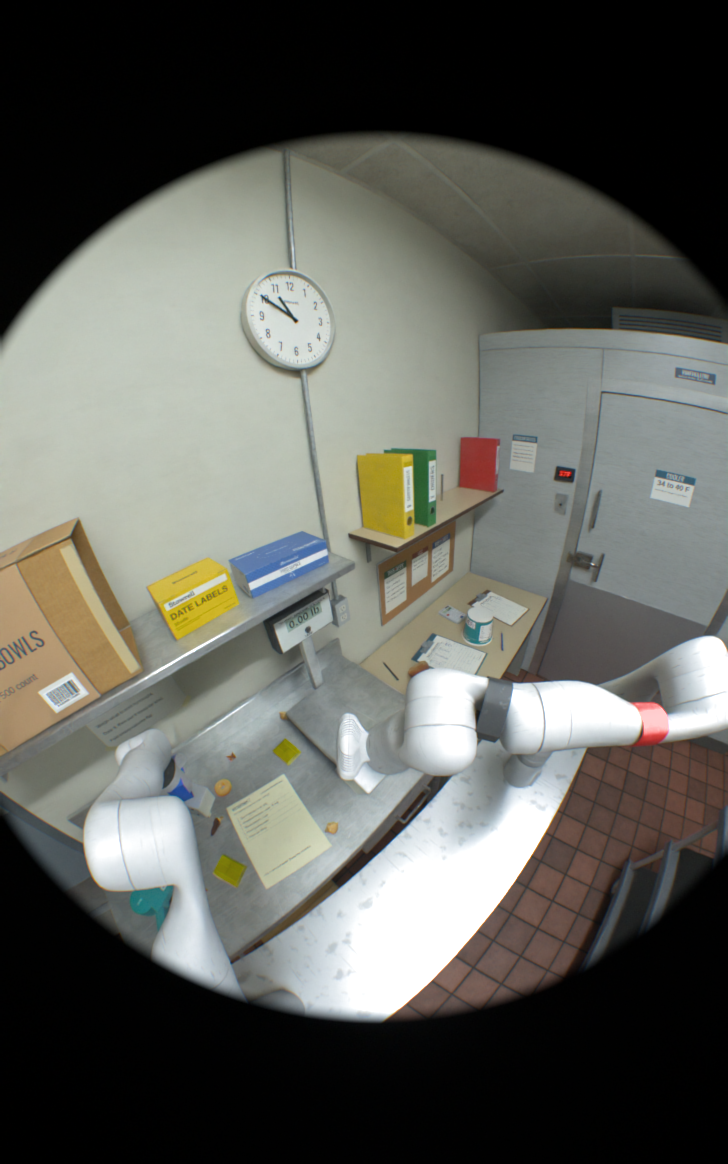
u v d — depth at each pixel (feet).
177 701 2.593
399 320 3.207
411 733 0.817
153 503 2.015
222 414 2.195
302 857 1.975
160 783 1.033
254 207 1.477
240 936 1.317
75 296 0.991
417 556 5.101
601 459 4.198
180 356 1.756
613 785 4.205
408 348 3.494
